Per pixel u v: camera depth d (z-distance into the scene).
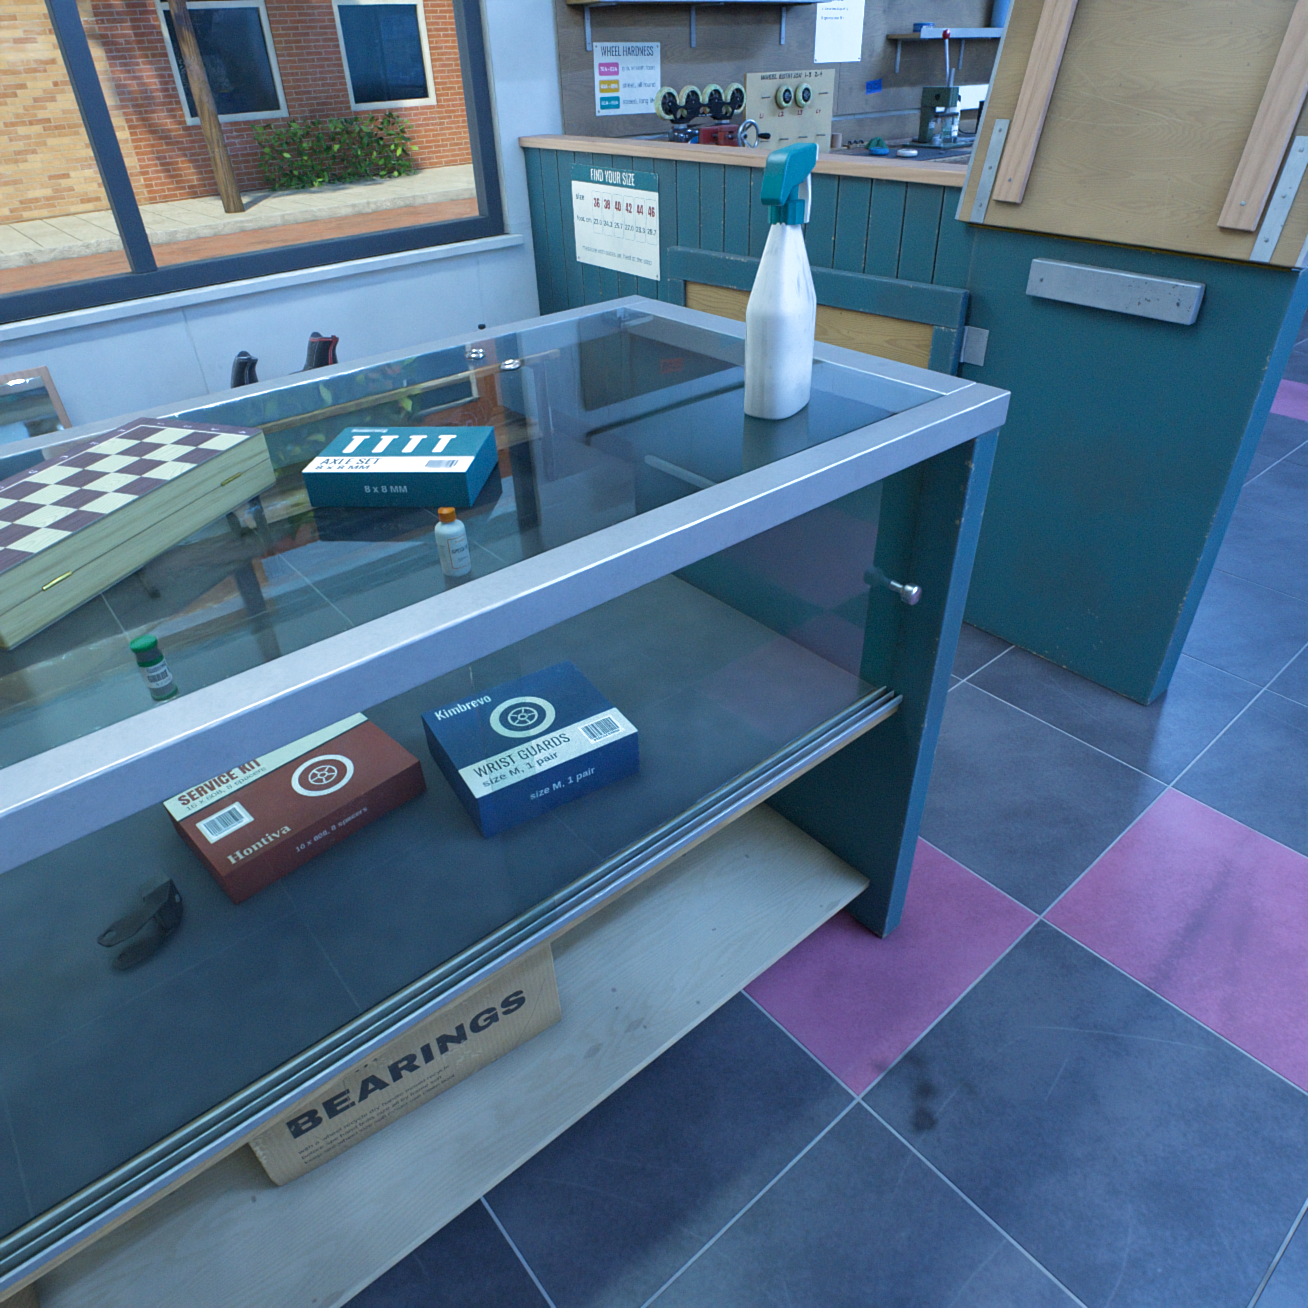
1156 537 1.852
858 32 3.690
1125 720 1.986
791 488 0.816
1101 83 1.619
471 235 3.065
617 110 3.142
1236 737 1.926
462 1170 1.116
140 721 0.549
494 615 0.653
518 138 2.976
